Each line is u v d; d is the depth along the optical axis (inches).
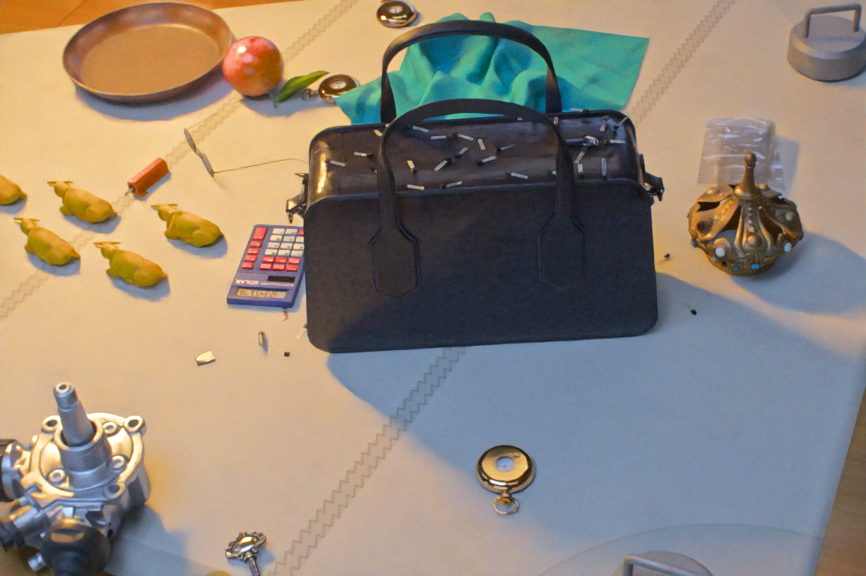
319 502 47.21
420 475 47.82
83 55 67.90
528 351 51.88
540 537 45.60
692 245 53.87
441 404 50.18
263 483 47.97
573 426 49.04
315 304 50.51
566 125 49.46
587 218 47.91
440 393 50.58
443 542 45.69
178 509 47.35
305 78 63.85
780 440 48.02
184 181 60.71
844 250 54.94
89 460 45.17
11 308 55.32
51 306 55.27
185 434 49.84
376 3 70.60
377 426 49.58
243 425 50.00
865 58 63.43
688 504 46.24
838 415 48.69
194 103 65.04
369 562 45.27
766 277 54.07
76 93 66.23
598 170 47.50
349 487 47.62
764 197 53.50
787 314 52.51
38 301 55.53
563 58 65.89
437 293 50.12
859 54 62.54
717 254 52.89
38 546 46.54
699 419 48.94
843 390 49.53
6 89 66.82
